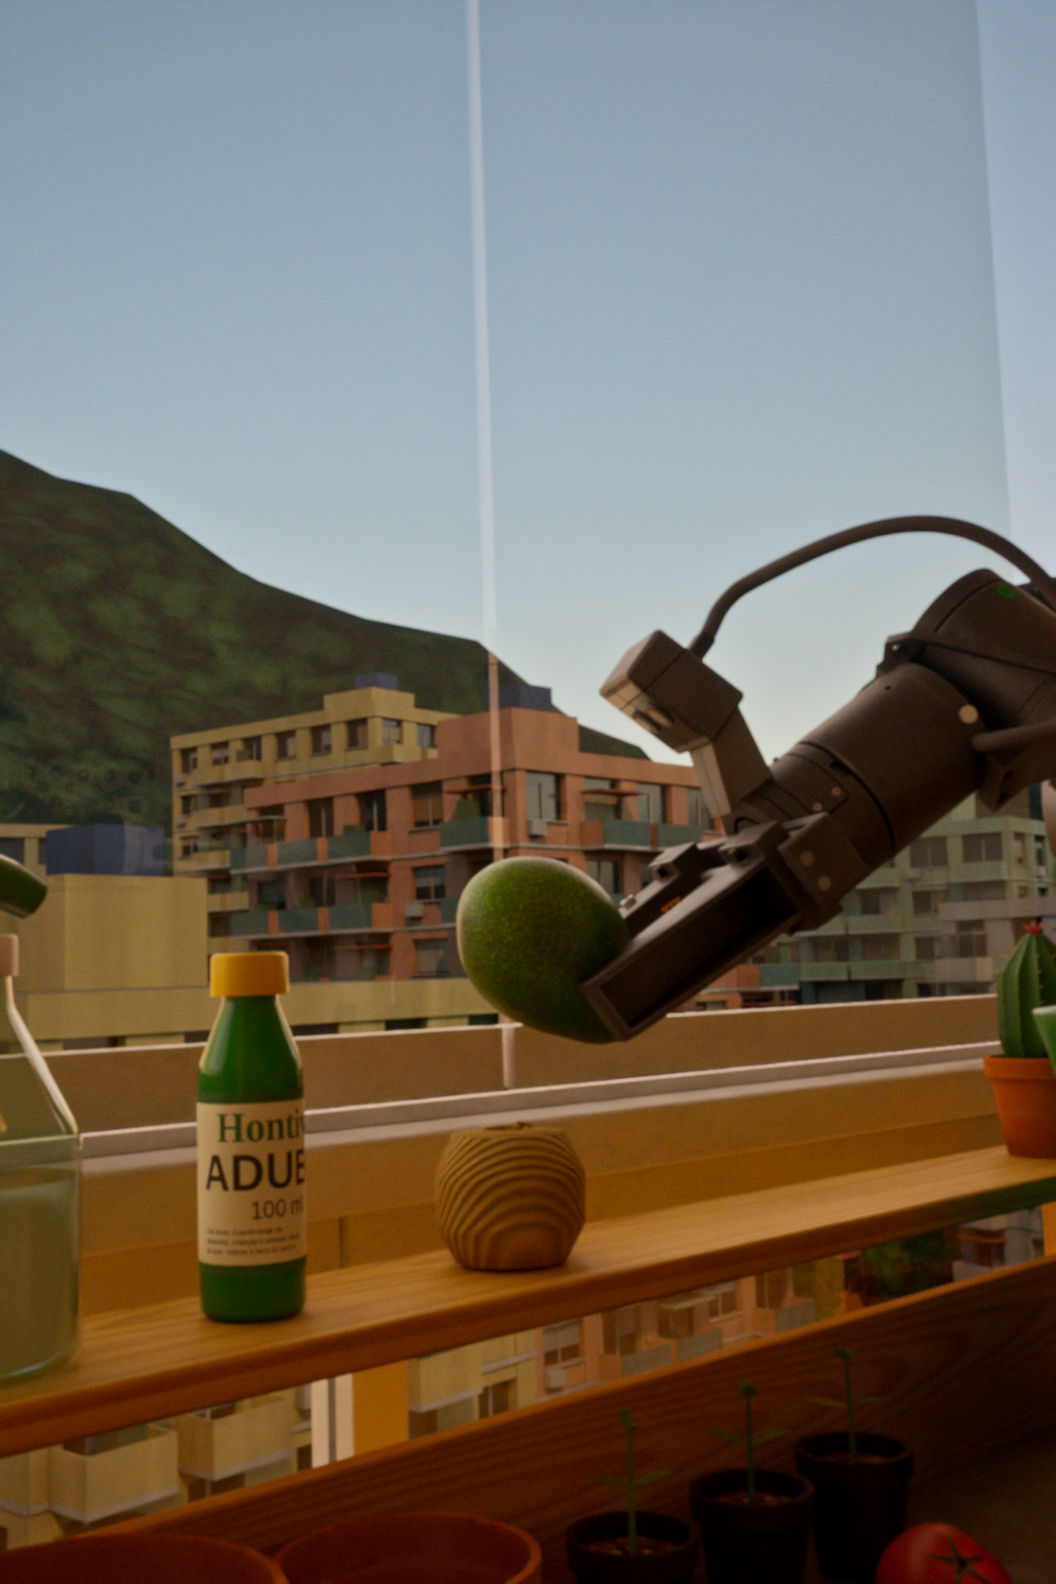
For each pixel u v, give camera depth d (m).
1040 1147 1.127
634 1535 0.760
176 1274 0.835
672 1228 0.876
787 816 0.588
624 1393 0.848
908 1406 1.022
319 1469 0.722
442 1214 0.772
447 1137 0.928
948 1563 0.745
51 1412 0.559
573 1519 0.814
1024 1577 0.858
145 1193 0.791
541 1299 0.722
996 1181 1.021
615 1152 1.022
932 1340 1.048
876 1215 0.906
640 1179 1.083
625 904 0.647
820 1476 0.861
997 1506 0.970
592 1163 1.007
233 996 0.689
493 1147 0.764
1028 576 0.589
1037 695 0.605
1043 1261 1.161
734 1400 0.908
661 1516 0.783
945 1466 1.044
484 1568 0.686
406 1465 0.746
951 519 0.591
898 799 0.595
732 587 0.624
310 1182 0.859
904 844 0.608
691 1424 0.882
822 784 0.593
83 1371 0.593
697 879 0.634
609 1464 0.836
